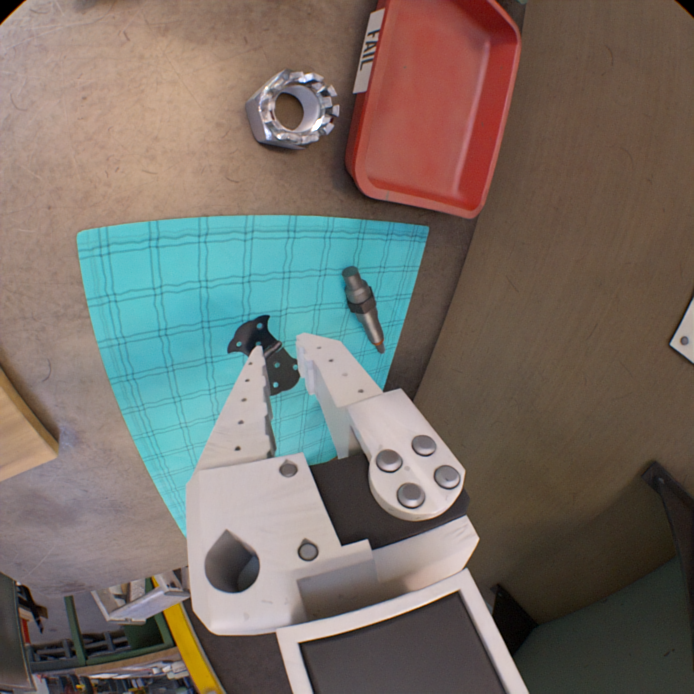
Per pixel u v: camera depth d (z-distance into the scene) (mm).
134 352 181
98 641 2149
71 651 1730
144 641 1311
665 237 153
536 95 200
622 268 196
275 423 313
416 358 405
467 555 56
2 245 87
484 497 382
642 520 193
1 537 146
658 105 107
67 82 64
